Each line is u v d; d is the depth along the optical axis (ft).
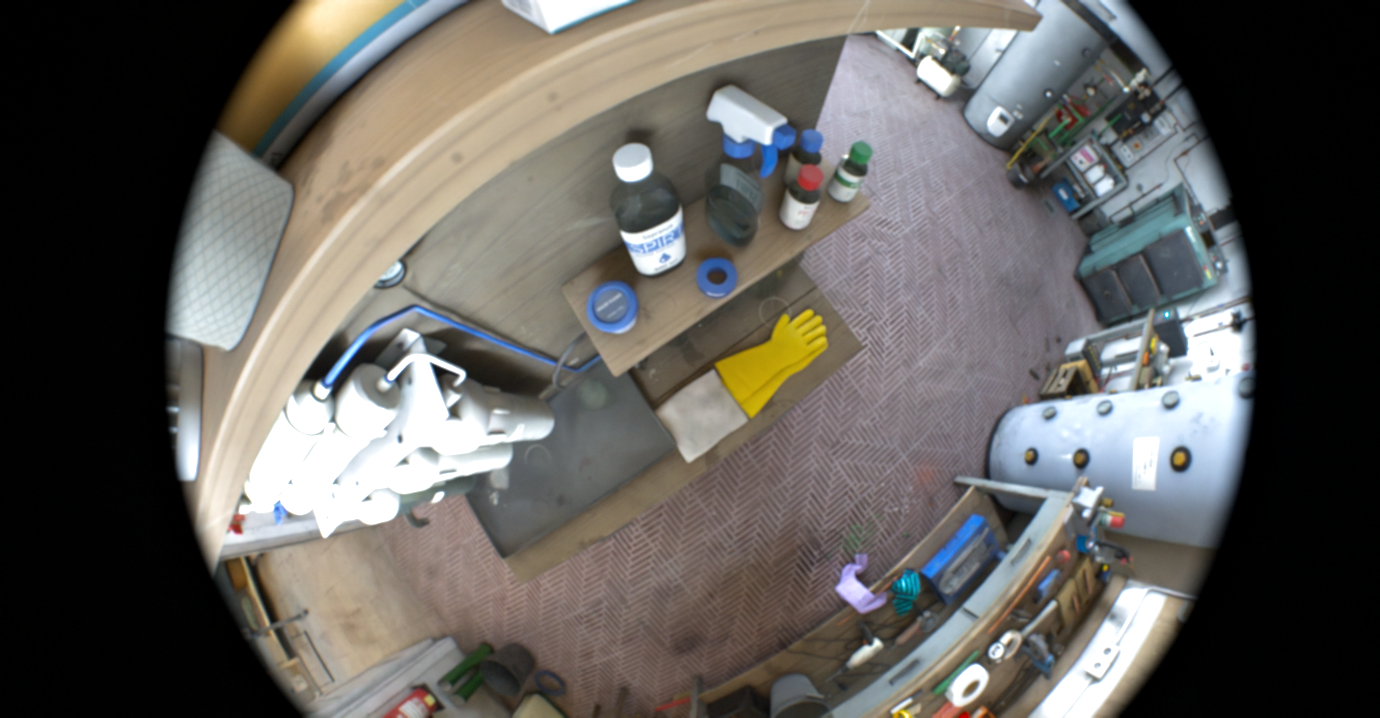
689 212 1.515
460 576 4.669
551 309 1.538
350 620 4.012
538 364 1.931
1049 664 1.447
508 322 1.373
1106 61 2.876
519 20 0.186
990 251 6.186
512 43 0.175
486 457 1.694
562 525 2.324
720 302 1.435
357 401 0.693
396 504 1.165
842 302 5.837
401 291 0.791
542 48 0.169
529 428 1.728
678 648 4.541
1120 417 2.404
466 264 0.930
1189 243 2.290
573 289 1.433
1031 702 1.541
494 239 0.937
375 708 1.700
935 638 2.497
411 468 1.081
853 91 7.186
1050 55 3.476
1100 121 4.301
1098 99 3.916
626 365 1.367
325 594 4.073
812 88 1.179
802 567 4.887
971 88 7.758
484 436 1.265
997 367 5.606
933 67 6.573
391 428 0.916
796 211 1.335
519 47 0.172
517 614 4.572
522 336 1.551
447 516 4.926
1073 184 6.516
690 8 0.181
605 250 1.429
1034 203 6.645
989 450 4.986
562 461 2.421
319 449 0.660
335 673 3.312
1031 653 1.766
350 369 0.806
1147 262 3.647
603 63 0.191
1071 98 4.150
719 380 2.561
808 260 6.000
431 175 0.176
